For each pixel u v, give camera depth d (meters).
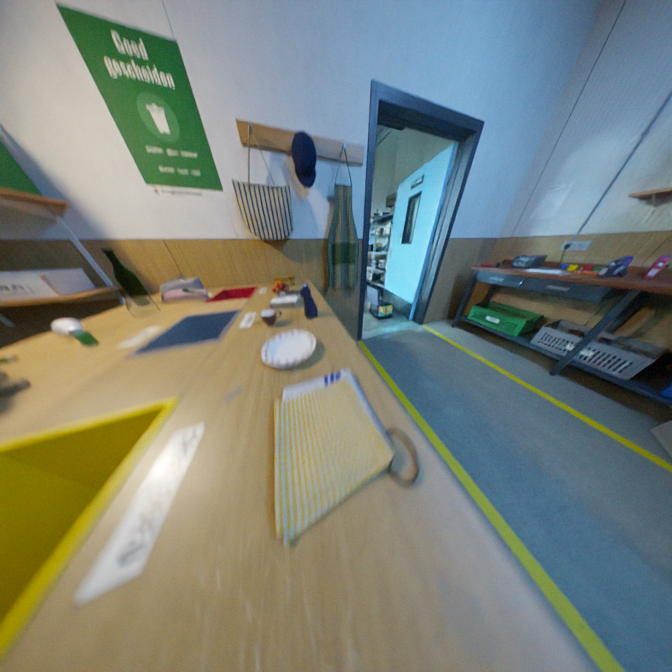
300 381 0.348
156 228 0.954
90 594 0.136
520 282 1.523
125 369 0.393
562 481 0.804
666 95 1.096
